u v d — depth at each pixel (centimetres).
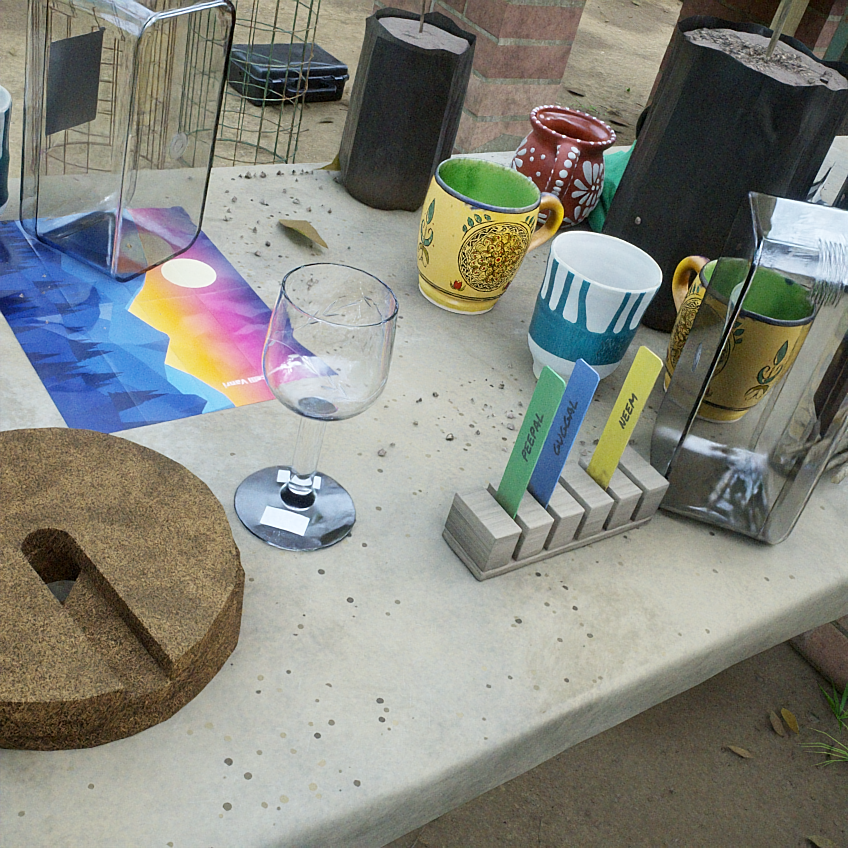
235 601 49.2
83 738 43.8
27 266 71.9
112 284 72.5
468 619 55.4
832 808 130.1
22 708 41.2
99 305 70.2
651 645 57.0
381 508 60.7
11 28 266.9
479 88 216.6
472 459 66.3
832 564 66.3
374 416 67.6
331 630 52.6
